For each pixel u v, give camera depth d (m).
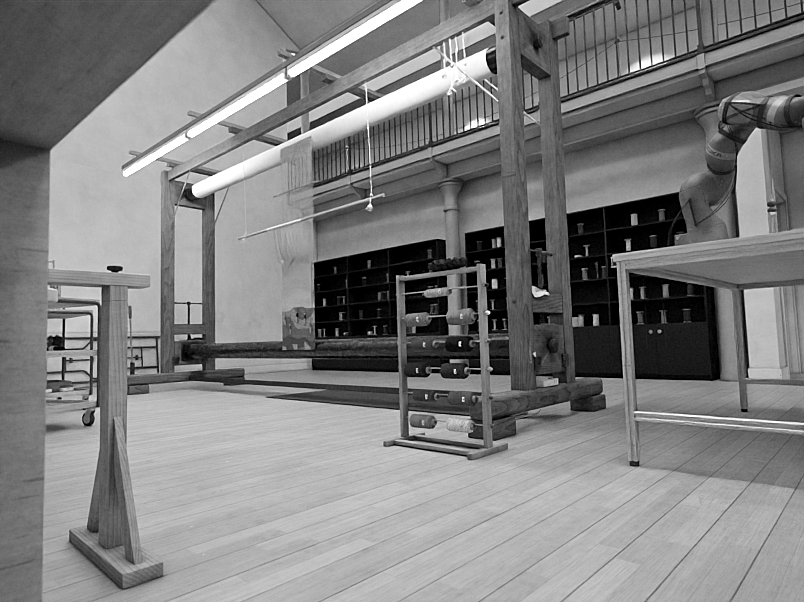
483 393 2.439
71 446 2.941
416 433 2.857
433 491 1.868
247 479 2.110
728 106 2.287
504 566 1.242
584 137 6.679
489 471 2.123
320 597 1.118
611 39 10.365
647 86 5.864
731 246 1.909
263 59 10.154
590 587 1.127
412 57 3.849
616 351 6.272
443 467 2.211
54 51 0.436
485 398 2.431
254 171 5.655
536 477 2.012
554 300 3.420
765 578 1.144
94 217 7.775
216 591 1.160
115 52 0.440
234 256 9.406
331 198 9.901
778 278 3.171
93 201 7.780
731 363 5.516
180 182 6.655
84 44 0.428
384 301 9.051
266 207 9.969
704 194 2.564
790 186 6.373
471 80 3.478
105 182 7.920
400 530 1.497
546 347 3.297
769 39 5.082
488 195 8.019
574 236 6.715
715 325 5.884
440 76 3.892
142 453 2.689
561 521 1.530
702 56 5.457
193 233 8.876
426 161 8.034
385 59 4.005
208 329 6.788
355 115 4.513
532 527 1.489
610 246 6.513
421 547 1.370
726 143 2.413
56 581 1.233
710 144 2.472
